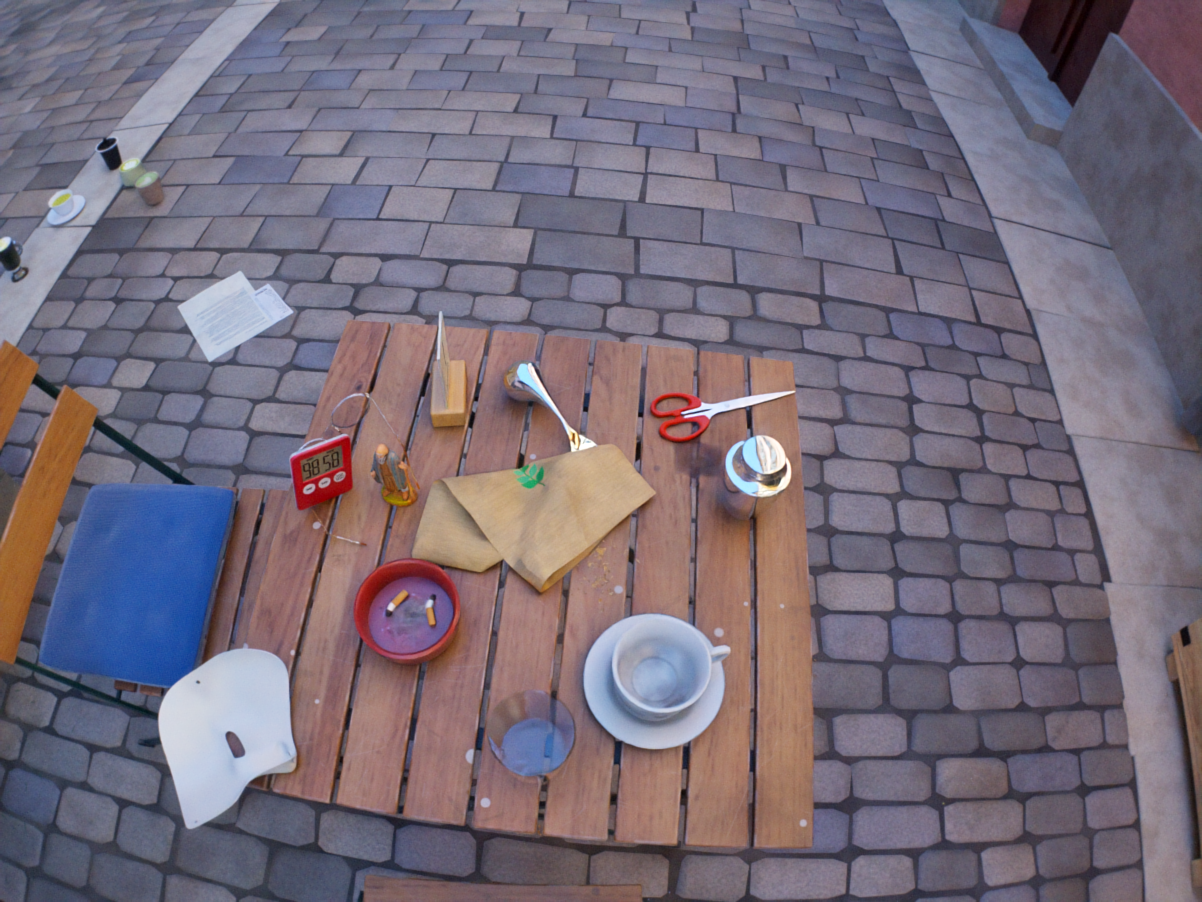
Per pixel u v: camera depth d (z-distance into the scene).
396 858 1.239
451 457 0.851
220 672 0.674
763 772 0.684
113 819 1.204
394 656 0.690
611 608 0.767
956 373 1.945
